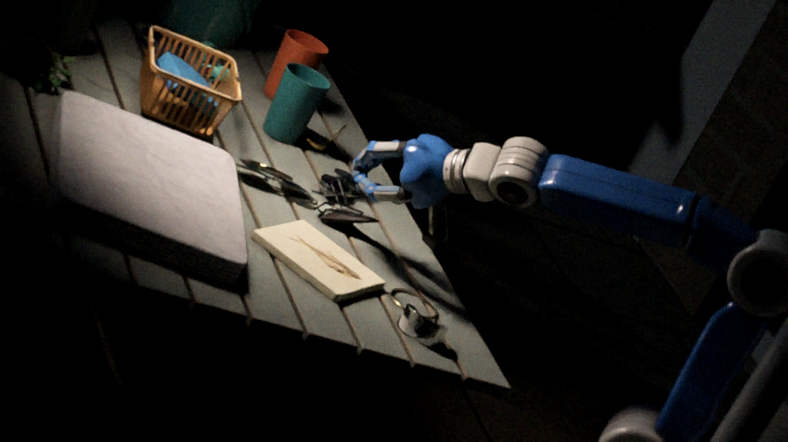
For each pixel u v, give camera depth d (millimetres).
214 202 2558
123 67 2924
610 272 5378
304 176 2884
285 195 2806
